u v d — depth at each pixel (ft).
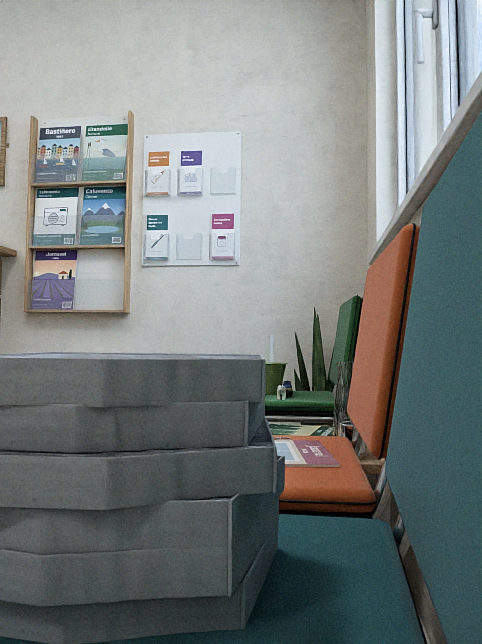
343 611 1.284
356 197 8.636
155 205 8.998
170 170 8.990
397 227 4.992
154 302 8.965
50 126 9.276
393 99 7.324
